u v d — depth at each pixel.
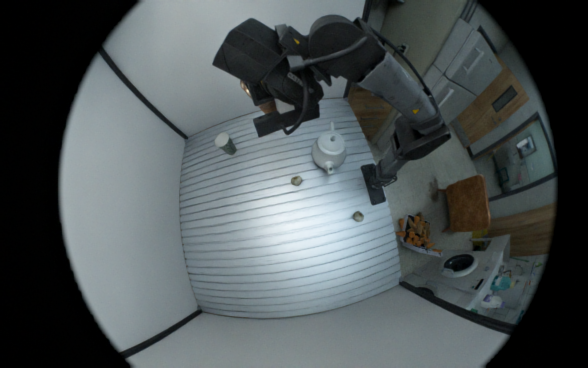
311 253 0.535
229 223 0.573
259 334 0.333
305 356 0.220
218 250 0.540
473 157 1.554
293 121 0.240
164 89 0.320
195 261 0.507
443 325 0.138
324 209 0.580
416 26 0.336
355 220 0.559
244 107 0.658
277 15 0.244
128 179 0.252
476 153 1.456
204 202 0.588
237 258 0.535
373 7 0.423
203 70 0.358
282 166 0.626
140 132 0.305
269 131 0.233
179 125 0.565
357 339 0.254
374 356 0.163
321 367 0.168
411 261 1.260
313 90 0.151
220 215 0.576
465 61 0.228
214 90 0.482
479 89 0.369
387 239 0.544
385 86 0.121
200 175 0.631
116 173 0.186
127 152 0.241
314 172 0.619
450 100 0.600
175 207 0.542
